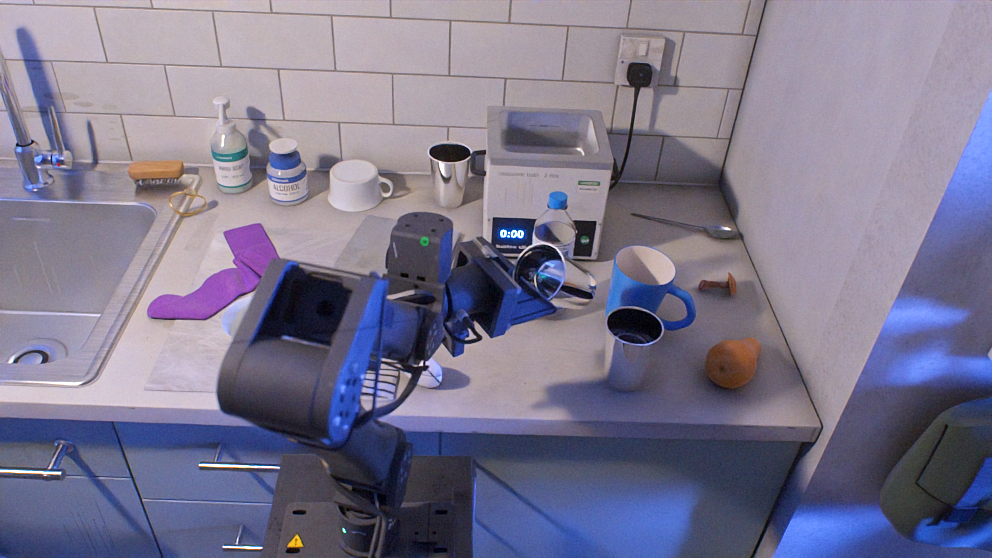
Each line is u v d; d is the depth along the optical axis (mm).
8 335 1476
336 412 547
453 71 1396
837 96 1056
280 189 1391
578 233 1280
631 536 1250
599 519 1221
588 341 1173
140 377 1072
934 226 835
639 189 1517
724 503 1198
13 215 1408
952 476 964
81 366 1079
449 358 1131
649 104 1437
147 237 1318
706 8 1328
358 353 570
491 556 1282
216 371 1087
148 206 1393
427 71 1396
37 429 1090
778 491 1181
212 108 1437
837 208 1046
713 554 1283
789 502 1163
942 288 887
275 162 1368
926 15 850
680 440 1108
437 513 893
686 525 1233
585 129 1333
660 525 1232
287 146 1376
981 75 754
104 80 1402
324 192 1456
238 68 1391
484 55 1378
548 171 1211
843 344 1016
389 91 1419
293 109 1439
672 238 1393
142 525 1229
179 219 1362
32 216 1409
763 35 1334
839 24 1056
